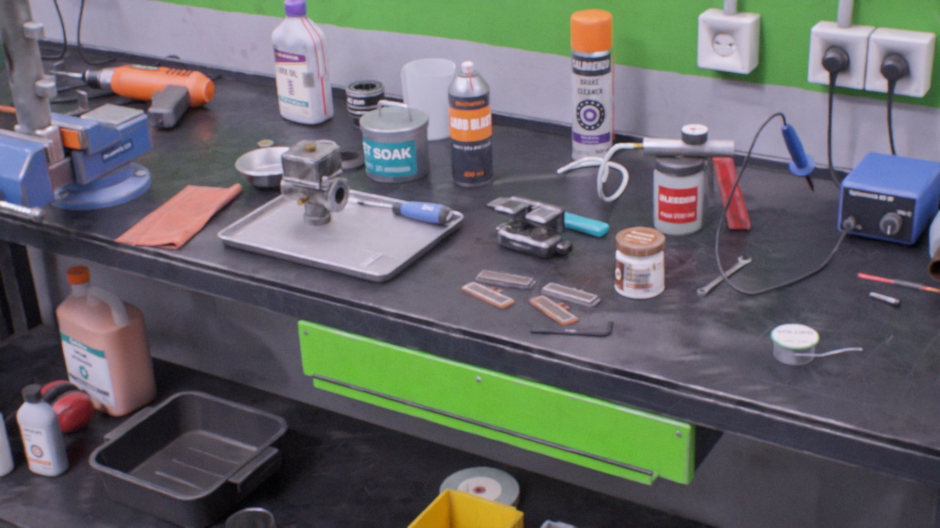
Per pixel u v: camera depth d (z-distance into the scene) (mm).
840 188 2058
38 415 2661
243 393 2971
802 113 2130
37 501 2651
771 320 1737
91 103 2600
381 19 2475
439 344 1789
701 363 1652
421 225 2031
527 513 2545
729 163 1930
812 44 2028
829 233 1953
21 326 3277
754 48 2102
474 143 2123
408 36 2460
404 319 1803
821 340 1687
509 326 1755
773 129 2166
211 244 2016
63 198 2156
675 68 2211
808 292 1799
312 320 1895
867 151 2100
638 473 1668
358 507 2586
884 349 1661
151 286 3122
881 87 2001
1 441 2701
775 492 2455
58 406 2821
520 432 1776
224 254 1983
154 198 2178
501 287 1852
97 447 2809
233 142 2382
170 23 2751
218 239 2030
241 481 2536
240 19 2650
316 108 2421
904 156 2073
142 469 2722
